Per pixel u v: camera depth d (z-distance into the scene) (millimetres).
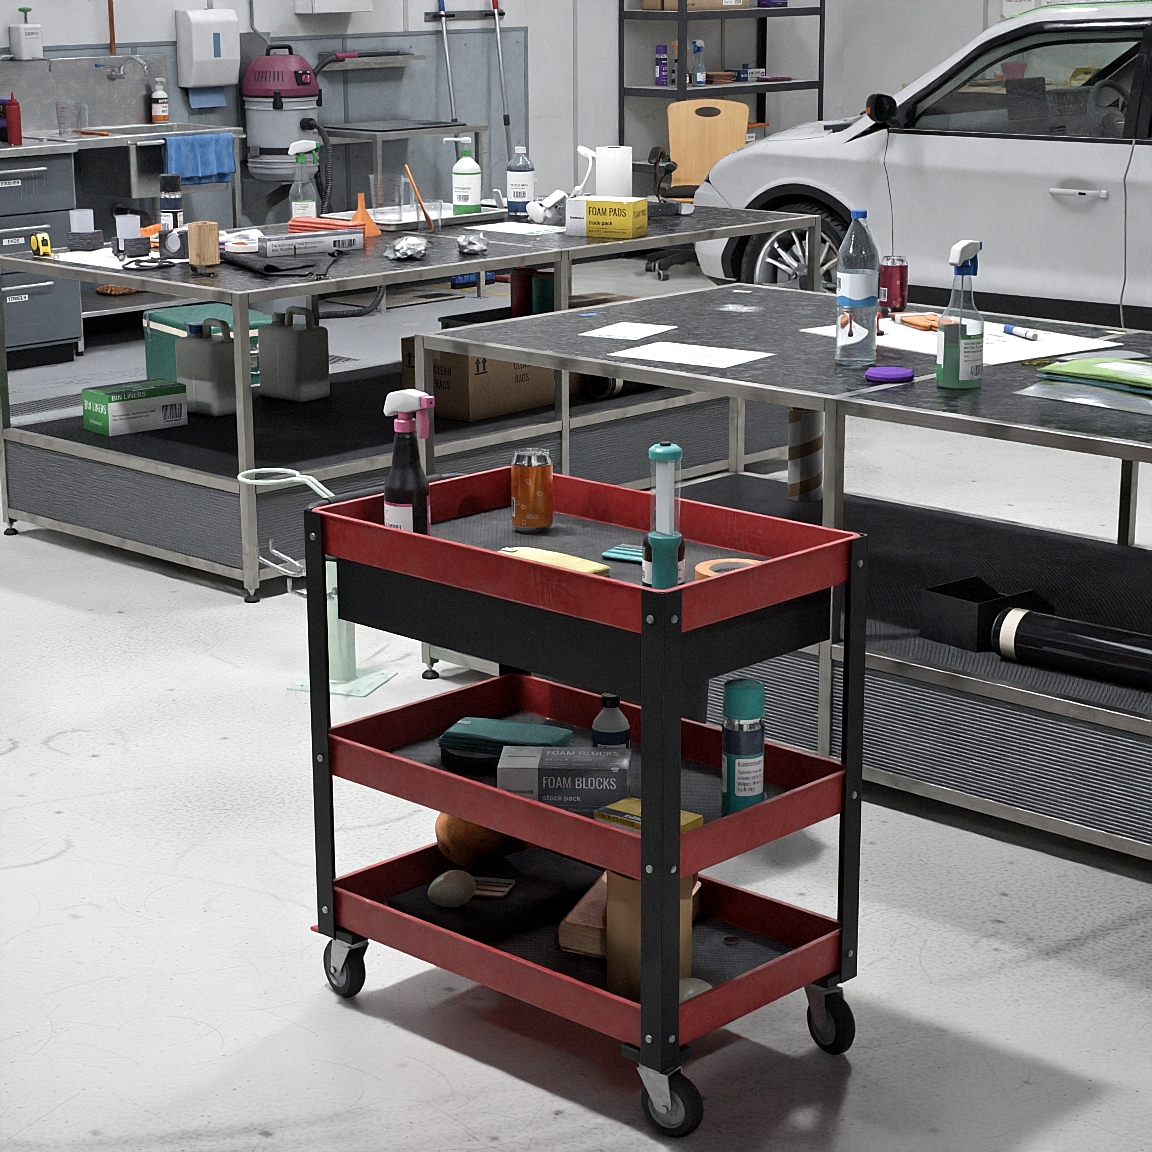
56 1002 4026
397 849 4696
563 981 3624
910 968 4144
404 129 11389
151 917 4375
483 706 4176
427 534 3858
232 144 10544
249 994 4053
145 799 4976
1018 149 9142
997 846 4697
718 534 3832
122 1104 3672
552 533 3929
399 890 4104
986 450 8318
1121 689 4600
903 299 5861
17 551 7003
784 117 14190
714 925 3966
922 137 9445
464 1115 3633
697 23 13504
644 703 3384
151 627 6222
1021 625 4728
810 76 14298
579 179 13037
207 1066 3795
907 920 4346
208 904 4433
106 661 5930
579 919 3836
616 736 3843
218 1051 3846
